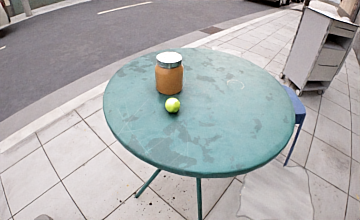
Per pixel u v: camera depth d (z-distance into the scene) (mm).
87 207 922
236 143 391
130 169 1126
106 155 1196
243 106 485
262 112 469
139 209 939
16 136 1261
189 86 547
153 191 1023
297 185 1030
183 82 563
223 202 976
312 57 1480
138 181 1067
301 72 1659
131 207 945
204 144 389
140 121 435
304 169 1116
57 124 1389
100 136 1317
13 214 816
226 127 426
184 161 357
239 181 1074
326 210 882
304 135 1354
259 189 1027
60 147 1220
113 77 582
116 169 1121
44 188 974
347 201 902
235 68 643
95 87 1780
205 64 656
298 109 907
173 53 489
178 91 515
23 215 825
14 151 1154
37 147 1203
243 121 442
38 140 1253
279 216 892
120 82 558
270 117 455
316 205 916
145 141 391
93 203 943
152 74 595
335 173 1071
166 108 445
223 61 681
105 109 466
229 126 429
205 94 520
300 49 1622
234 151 375
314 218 857
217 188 1042
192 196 1005
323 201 929
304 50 1569
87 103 1596
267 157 364
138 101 490
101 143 1269
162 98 502
